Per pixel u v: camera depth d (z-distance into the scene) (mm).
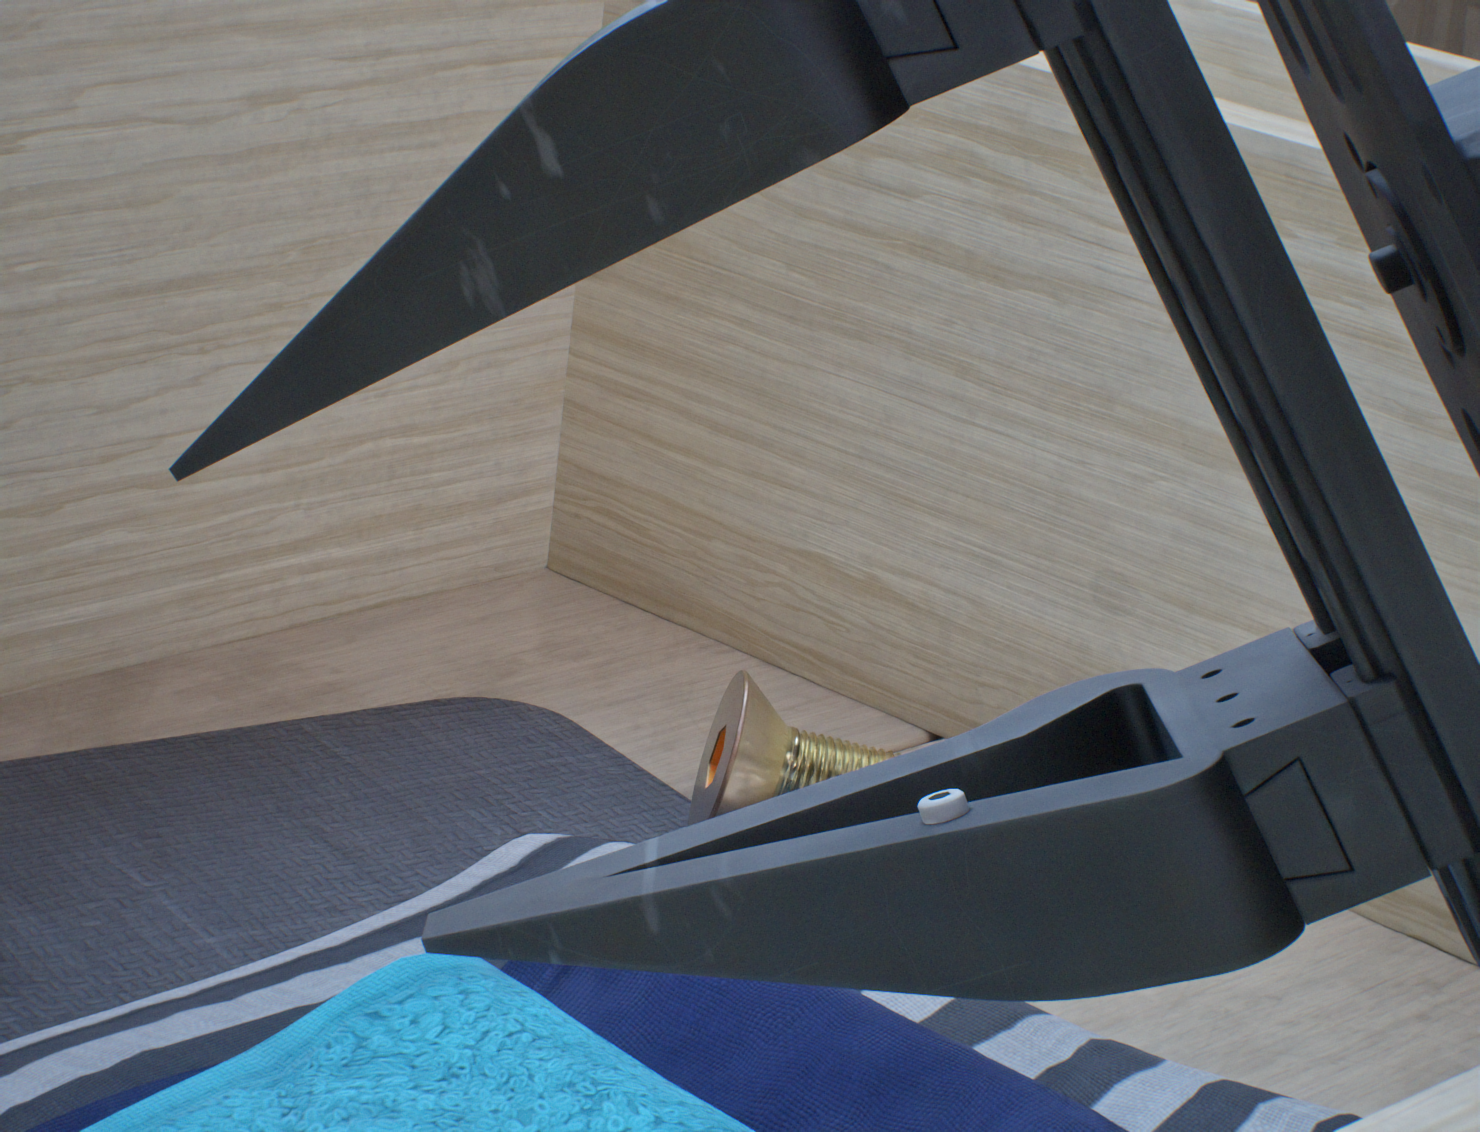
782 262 697
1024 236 658
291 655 703
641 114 341
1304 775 356
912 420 684
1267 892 354
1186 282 352
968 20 343
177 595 692
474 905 384
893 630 698
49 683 679
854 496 697
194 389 678
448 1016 480
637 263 723
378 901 607
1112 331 649
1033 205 655
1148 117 346
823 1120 489
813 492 704
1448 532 612
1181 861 350
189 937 588
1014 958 358
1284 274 349
